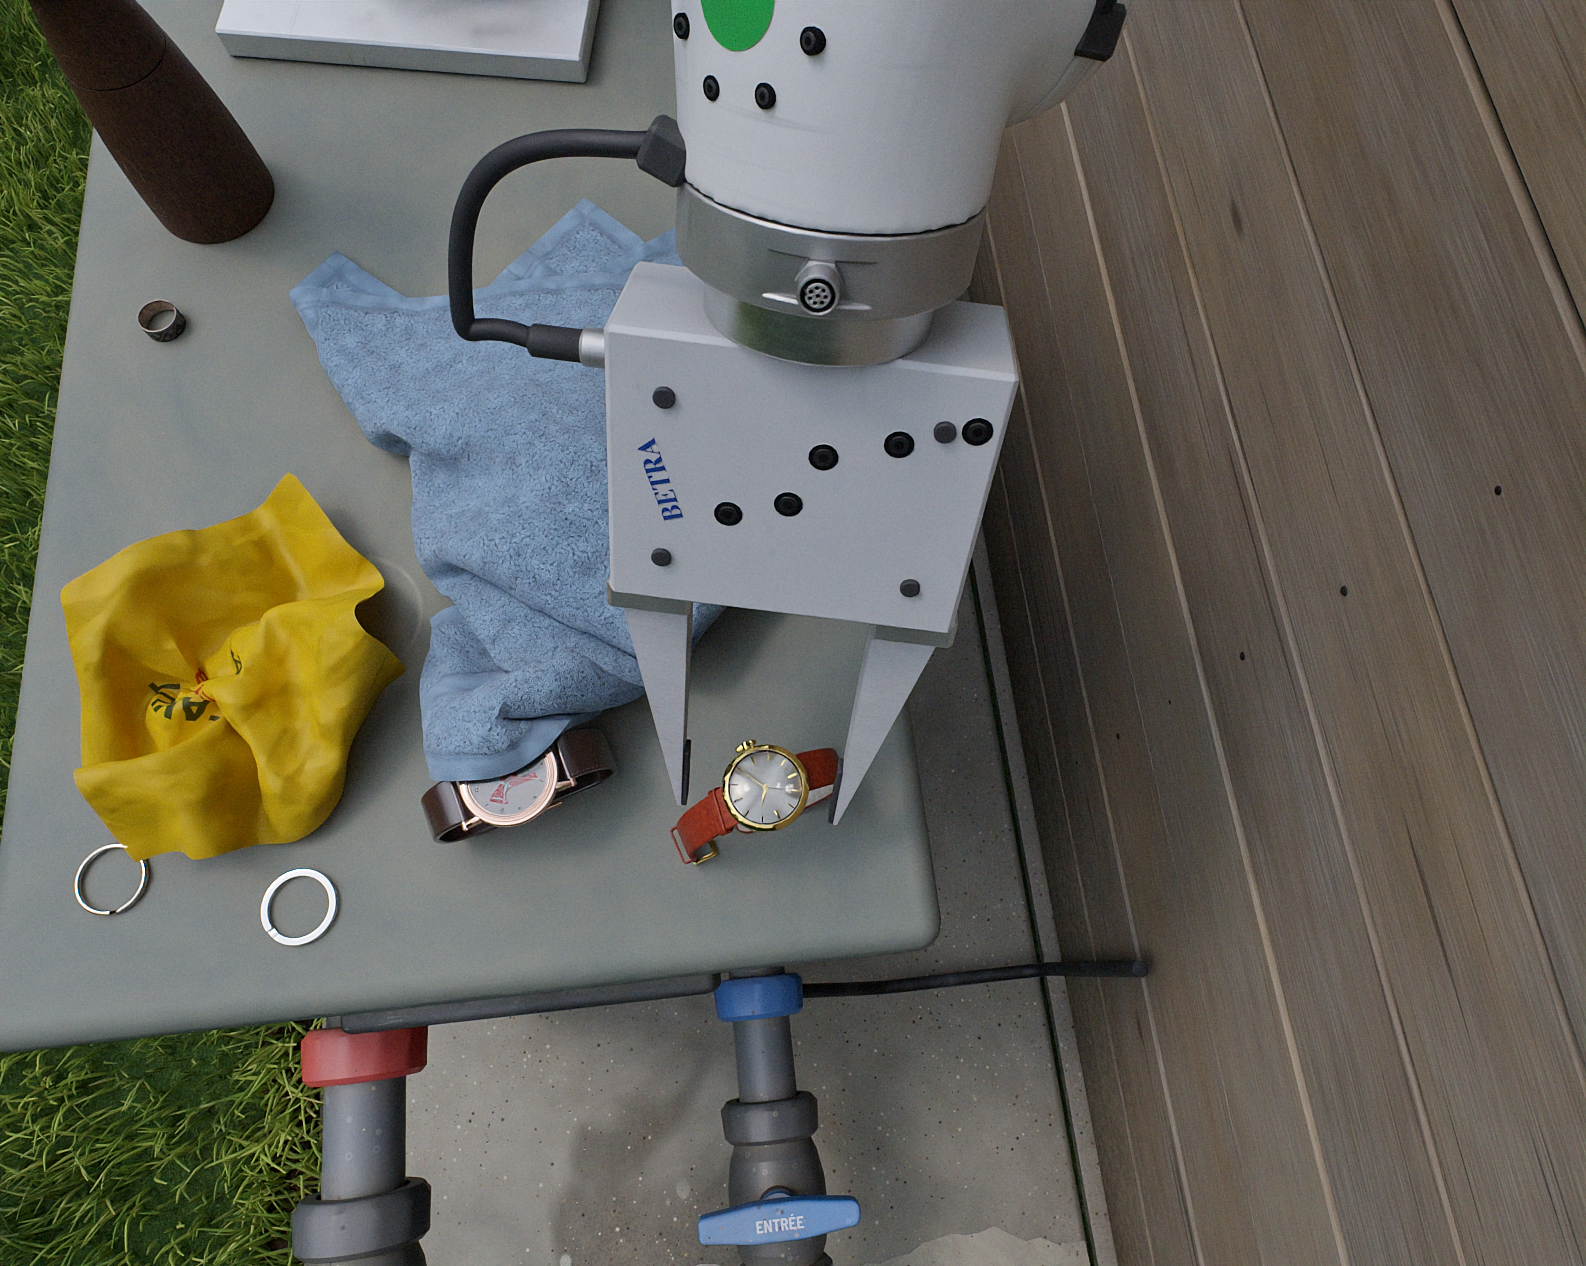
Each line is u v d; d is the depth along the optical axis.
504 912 0.442
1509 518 0.425
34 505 1.275
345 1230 0.608
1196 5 0.640
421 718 0.467
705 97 0.221
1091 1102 1.057
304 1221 0.614
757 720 0.471
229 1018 0.429
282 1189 1.018
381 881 0.444
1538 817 0.425
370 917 0.439
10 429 1.283
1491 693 0.444
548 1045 1.090
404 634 0.480
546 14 0.577
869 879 0.450
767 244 0.230
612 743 0.466
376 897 0.442
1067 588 0.983
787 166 0.218
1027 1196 1.056
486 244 0.549
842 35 0.198
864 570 0.307
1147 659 0.806
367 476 0.505
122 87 0.459
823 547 0.302
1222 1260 0.778
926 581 0.308
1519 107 0.400
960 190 0.230
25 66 1.477
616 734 0.467
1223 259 0.636
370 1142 0.639
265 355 0.525
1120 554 0.841
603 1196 1.047
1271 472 0.605
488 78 0.585
